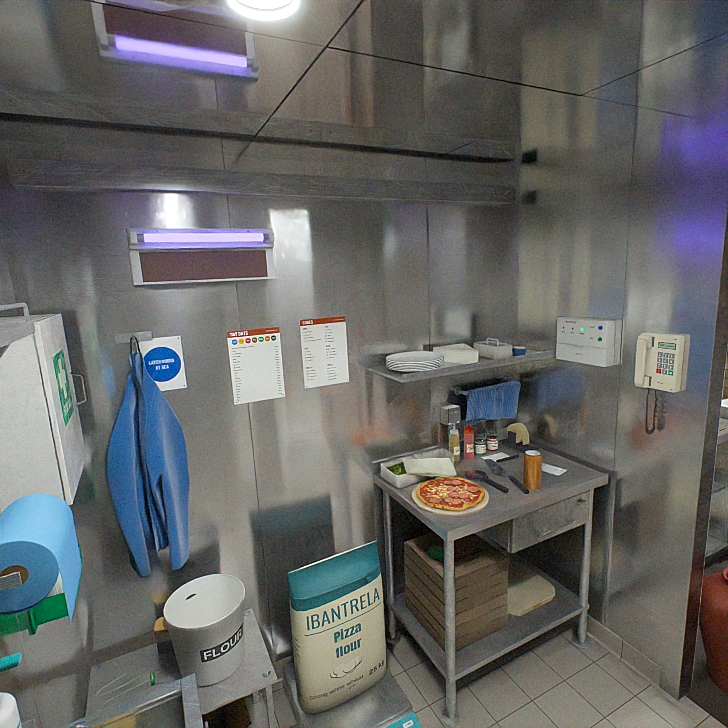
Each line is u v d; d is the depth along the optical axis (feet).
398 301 6.895
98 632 5.649
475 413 7.616
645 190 5.811
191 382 5.706
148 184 5.042
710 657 6.420
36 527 2.700
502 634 6.686
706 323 5.379
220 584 5.841
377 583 6.176
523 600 7.212
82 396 5.188
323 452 6.700
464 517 5.747
